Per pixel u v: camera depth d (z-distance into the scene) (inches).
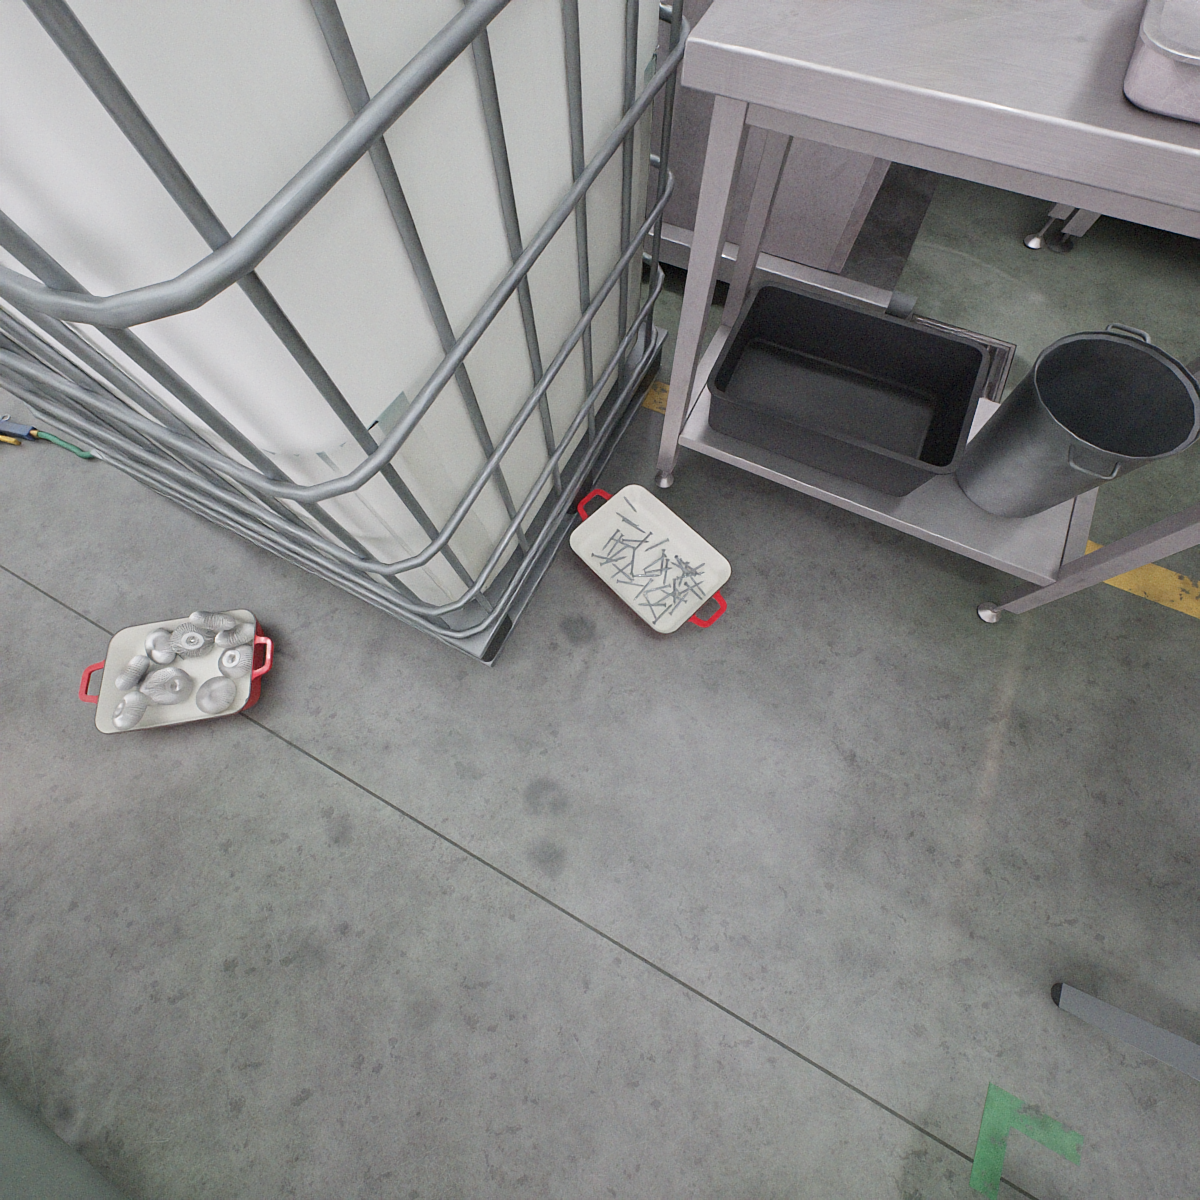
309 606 49.10
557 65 21.66
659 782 42.33
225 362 16.19
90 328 16.47
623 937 38.71
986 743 42.24
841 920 38.47
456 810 42.29
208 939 39.89
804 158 45.08
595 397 40.29
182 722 43.24
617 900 39.56
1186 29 18.33
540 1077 36.06
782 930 38.41
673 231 55.37
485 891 40.17
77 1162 35.27
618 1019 37.00
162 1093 36.70
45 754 45.38
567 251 28.96
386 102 14.20
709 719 43.88
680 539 49.13
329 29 12.71
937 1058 35.45
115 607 49.97
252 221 12.60
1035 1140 33.78
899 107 18.75
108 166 11.35
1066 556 38.39
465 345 22.17
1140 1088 34.44
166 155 10.77
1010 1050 35.42
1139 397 34.20
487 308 22.75
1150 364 33.05
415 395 22.43
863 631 45.89
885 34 19.30
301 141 13.78
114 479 55.17
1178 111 16.66
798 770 42.18
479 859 40.95
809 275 52.32
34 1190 32.78
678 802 41.75
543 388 31.08
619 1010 37.18
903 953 37.59
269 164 13.45
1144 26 15.89
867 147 21.49
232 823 42.72
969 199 63.93
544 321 29.96
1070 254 60.08
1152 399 33.58
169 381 15.29
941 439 39.07
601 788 42.37
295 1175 34.84
